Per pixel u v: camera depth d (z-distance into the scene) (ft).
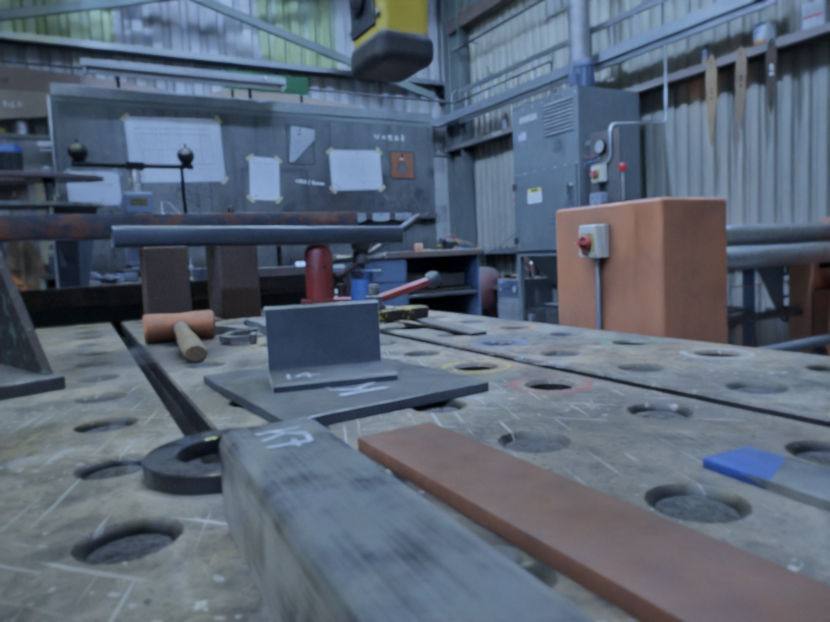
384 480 0.739
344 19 25.813
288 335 2.077
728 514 1.001
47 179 5.732
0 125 20.151
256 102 14.208
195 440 1.379
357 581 0.512
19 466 1.378
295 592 0.607
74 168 12.508
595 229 8.079
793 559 0.827
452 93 26.477
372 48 2.119
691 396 1.784
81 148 11.277
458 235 27.774
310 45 23.850
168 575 0.862
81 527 1.036
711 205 7.866
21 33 19.696
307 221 5.054
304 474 0.772
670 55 17.825
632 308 7.937
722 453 1.190
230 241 4.137
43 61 20.682
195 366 2.676
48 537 1.003
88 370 2.642
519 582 0.499
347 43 25.930
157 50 21.661
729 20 15.267
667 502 1.054
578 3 18.504
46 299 4.856
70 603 0.801
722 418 1.494
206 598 0.798
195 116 13.590
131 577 0.861
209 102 13.703
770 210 15.649
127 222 4.401
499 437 1.426
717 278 7.999
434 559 0.543
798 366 2.049
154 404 1.933
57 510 1.115
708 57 16.334
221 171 13.918
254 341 3.213
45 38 20.020
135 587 0.834
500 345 2.947
